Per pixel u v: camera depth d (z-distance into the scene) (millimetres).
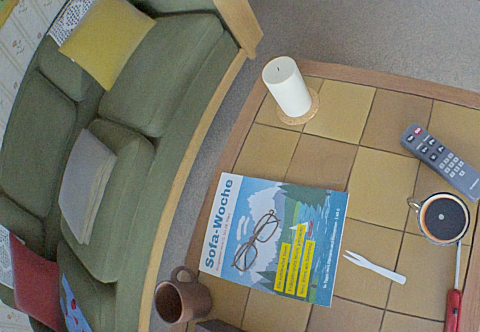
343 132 556
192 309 363
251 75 1260
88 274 524
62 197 520
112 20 645
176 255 944
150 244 790
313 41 1330
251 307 433
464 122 564
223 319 421
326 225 484
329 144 547
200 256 462
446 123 563
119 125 753
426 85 596
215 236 472
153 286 788
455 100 582
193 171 1080
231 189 506
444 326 427
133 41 786
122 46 732
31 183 394
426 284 454
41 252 415
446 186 516
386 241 481
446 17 1392
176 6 896
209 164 1092
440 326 427
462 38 1334
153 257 796
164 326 825
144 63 781
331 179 521
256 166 531
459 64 1270
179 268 381
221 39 981
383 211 500
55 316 338
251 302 437
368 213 499
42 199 469
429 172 526
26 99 314
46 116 473
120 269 612
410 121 564
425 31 1349
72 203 514
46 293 327
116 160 640
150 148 741
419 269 463
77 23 509
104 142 667
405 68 1258
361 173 525
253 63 1288
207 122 1024
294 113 546
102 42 631
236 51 1100
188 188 1052
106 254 551
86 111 720
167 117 781
